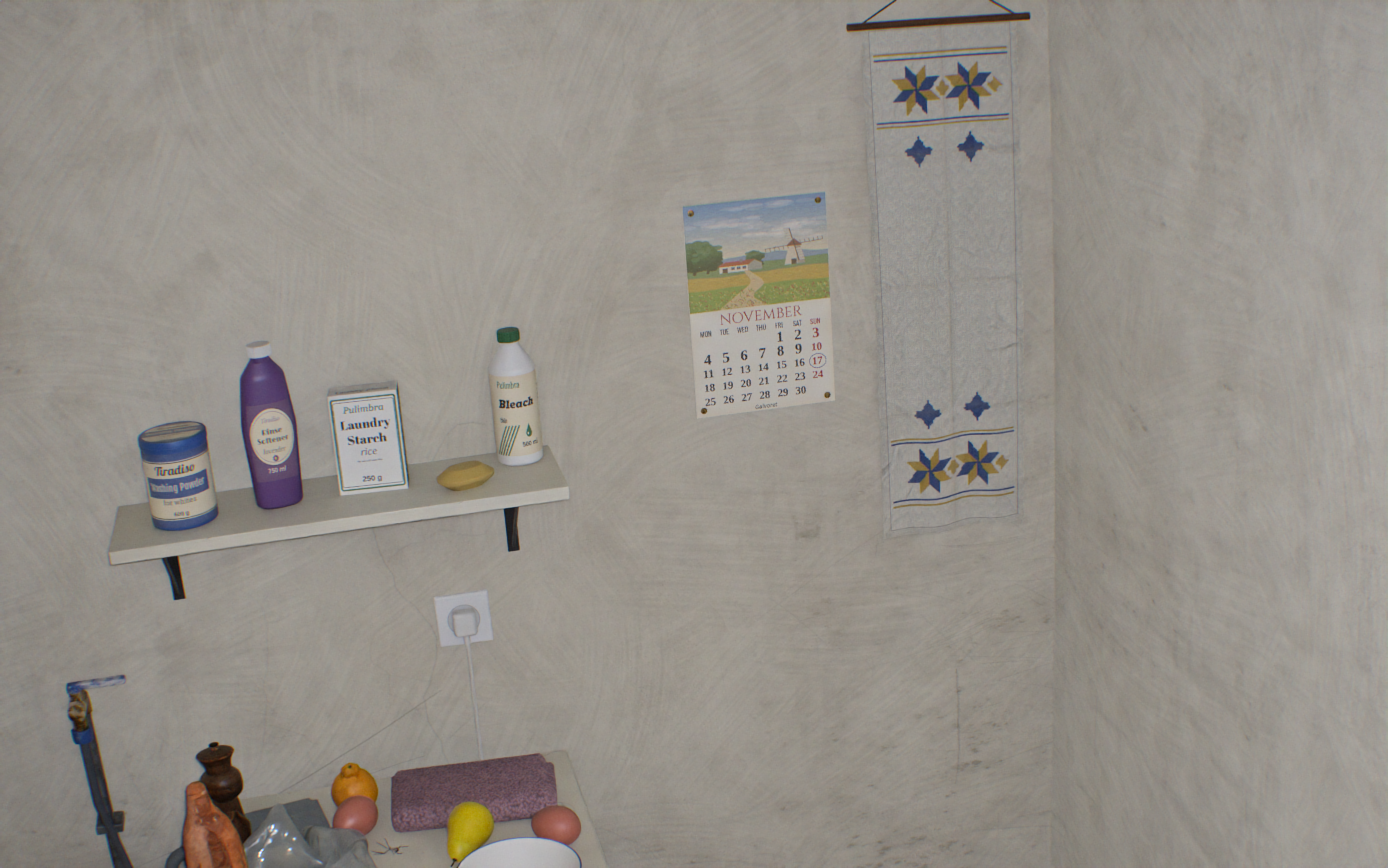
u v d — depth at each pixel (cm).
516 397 269.9
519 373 268.8
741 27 267.3
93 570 272.7
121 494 269.8
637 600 295.2
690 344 282.6
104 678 270.6
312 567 280.9
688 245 276.8
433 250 268.4
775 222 278.6
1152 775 281.4
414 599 286.5
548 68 263.0
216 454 271.2
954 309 289.4
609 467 286.4
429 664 290.8
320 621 284.2
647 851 311.6
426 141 262.6
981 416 296.5
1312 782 230.4
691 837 312.6
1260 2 213.1
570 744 301.3
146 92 250.5
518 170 267.2
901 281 285.8
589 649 296.3
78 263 256.5
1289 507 227.4
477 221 268.5
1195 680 261.9
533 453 273.9
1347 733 219.9
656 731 304.1
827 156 277.1
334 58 255.3
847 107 275.2
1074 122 274.3
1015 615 312.2
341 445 264.8
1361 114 195.8
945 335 290.6
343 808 266.5
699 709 304.5
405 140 261.8
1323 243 209.2
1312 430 218.8
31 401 261.7
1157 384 260.7
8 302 255.8
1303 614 227.5
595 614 294.4
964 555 305.9
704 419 287.3
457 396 277.0
